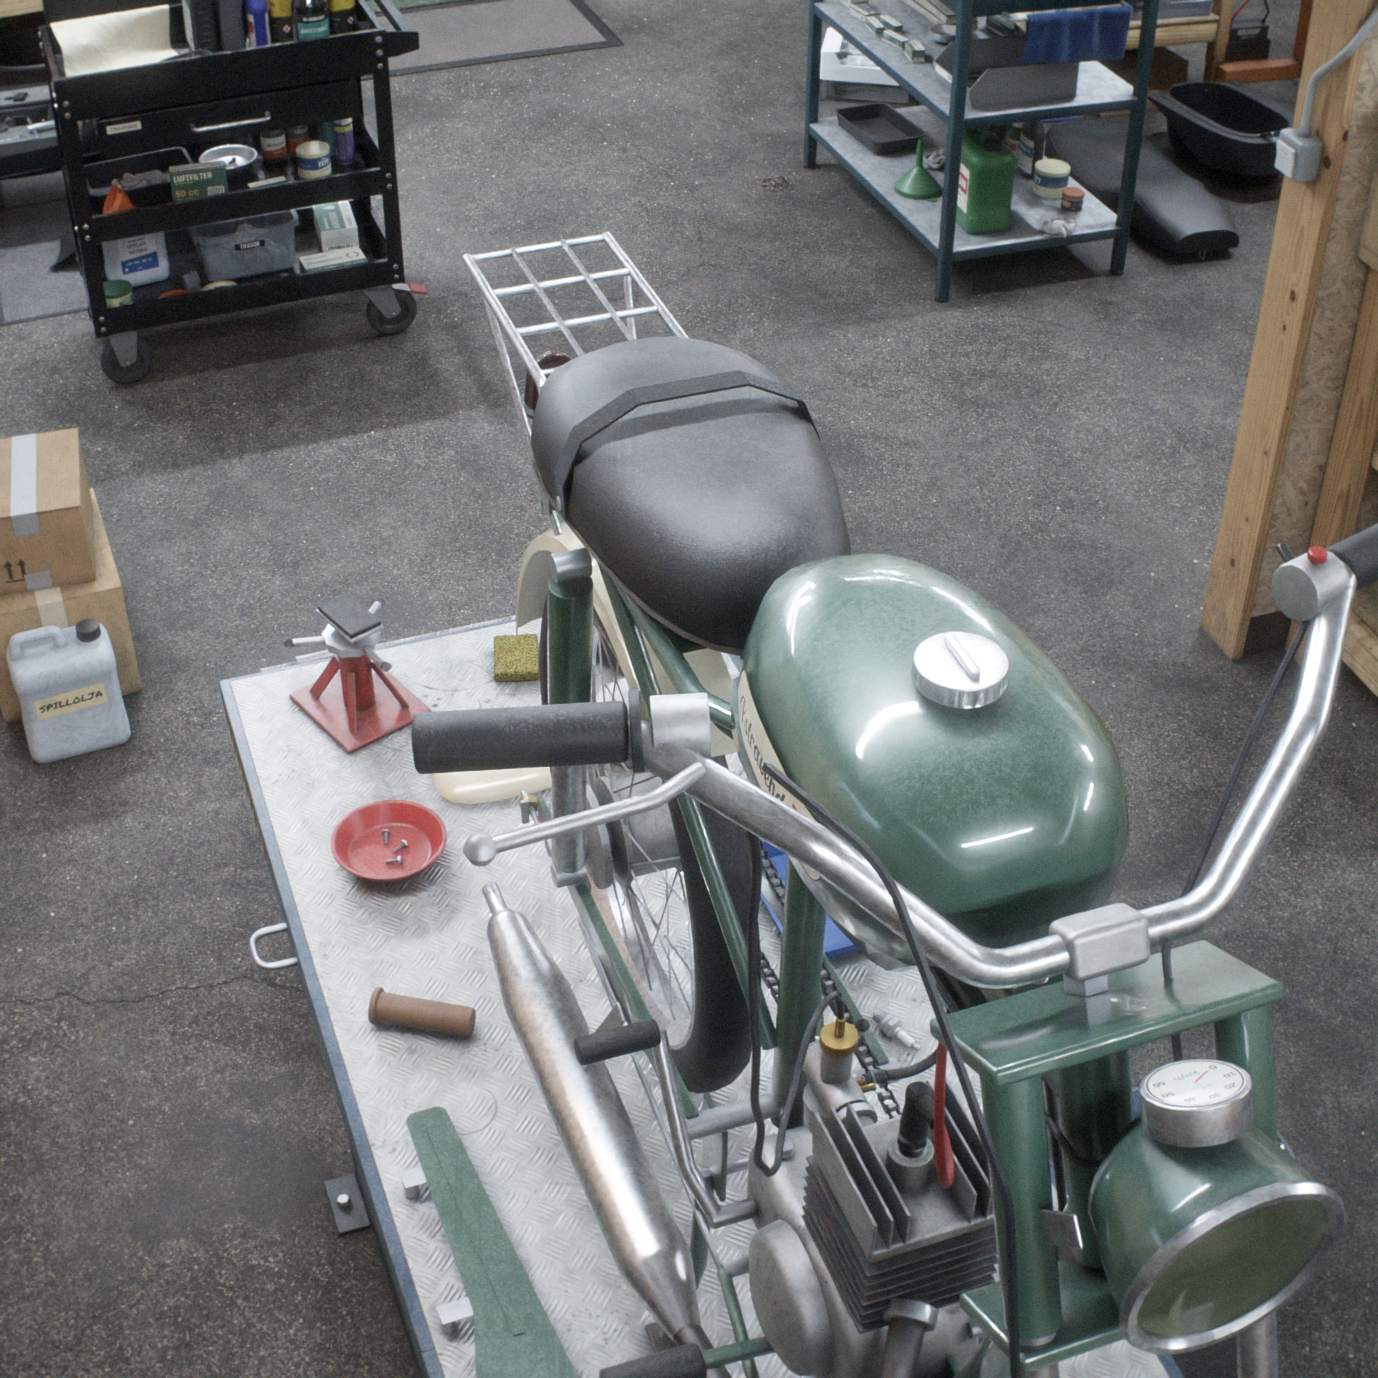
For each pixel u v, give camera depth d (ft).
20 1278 9.090
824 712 3.938
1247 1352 3.732
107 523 13.965
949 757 3.774
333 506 14.119
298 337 16.031
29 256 17.240
